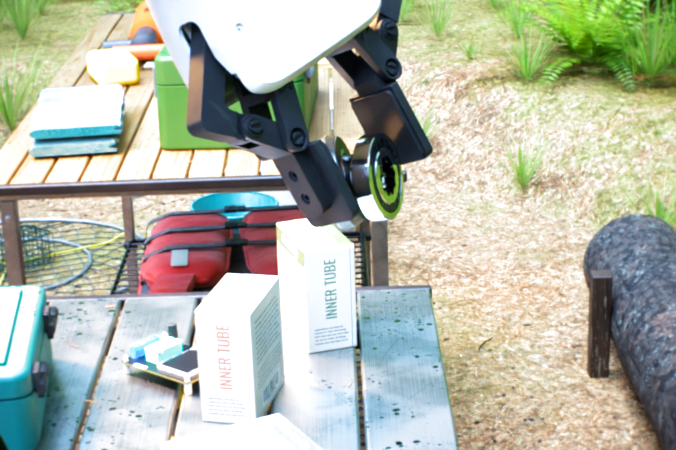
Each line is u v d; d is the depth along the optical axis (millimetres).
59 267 3701
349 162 714
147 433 1171
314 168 688
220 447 1045
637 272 2953
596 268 3150
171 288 2594
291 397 1227
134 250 3119
